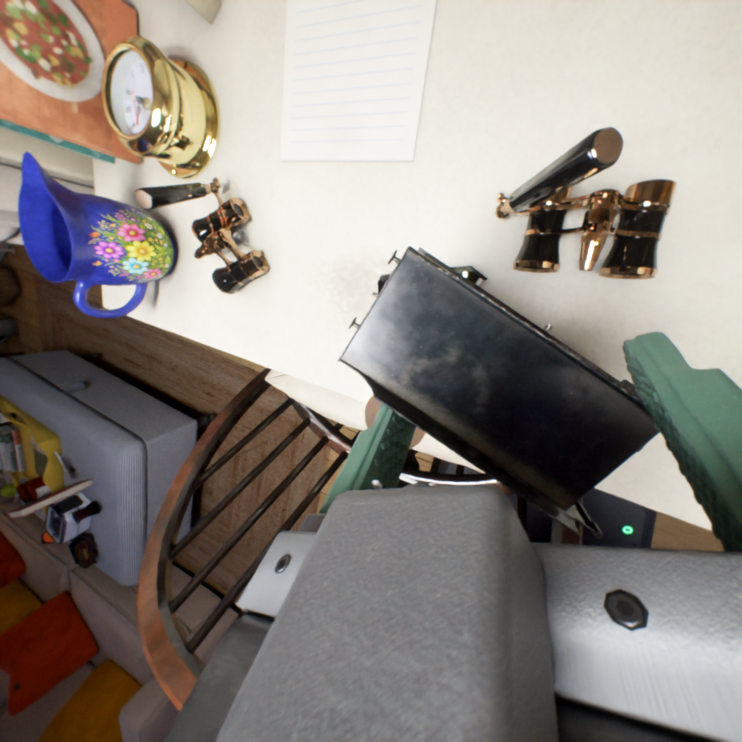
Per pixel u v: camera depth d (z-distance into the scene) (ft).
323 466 4.697
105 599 5.826
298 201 1.086
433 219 0.929
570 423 0.422
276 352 1.268
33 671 5.435
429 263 0.376
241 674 0.196
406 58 0.861
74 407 4.404
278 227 1.139
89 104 1.137
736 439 0.206
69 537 4.429
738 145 0.663
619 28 0.694
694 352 0.764
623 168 0.741
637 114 0.712
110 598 5.824
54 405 4.402
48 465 4.419
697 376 0.259
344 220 1.036
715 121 0.668
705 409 0.233
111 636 5.780
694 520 0.839
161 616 0.950
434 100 0.862
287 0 0.950
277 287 1.198
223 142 1.151
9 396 4.778
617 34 0.697
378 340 0.423
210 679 0.204
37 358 5.341
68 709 5.376
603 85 0.724
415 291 0.395
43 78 1.033
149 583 1.015
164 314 1.481
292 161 1.062
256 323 1.276
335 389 1.196
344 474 0.389
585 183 0.775
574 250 0.813
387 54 0.877
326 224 1.064
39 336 7.184
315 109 0.989
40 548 6.467
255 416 5.017
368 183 0.980
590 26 0.711
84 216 1.029
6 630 5.720
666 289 0.759
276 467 5.097
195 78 1.118
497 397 0.425
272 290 1.210
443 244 0.933
